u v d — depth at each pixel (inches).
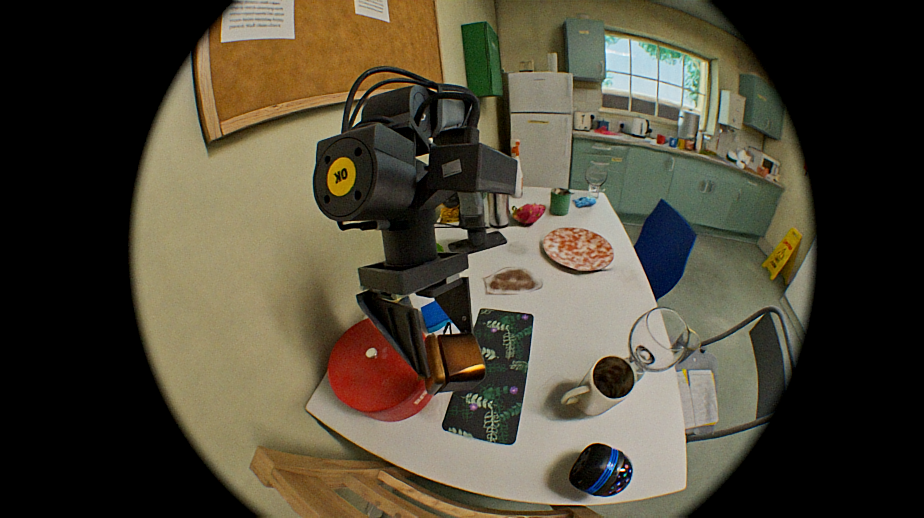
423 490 9.37
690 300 46.27
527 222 31.19
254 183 9.62
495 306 20.82
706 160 51.76
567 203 32.42
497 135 79.47
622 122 74.81
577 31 51.46
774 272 37.47
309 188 14.10
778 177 35.13
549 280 22.82
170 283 4.46
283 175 11.68
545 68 72.53
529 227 31.76
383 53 17.12
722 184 53.67
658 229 32.26
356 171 4.95
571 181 78.55
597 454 7.49
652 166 63.83
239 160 8.21
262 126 9.10
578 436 10.47
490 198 29.69
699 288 48.62
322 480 5.45
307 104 11.26
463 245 28.81
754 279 42.90
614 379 11.99
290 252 13.07
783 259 33.01
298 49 8.81
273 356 11.11
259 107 8.07
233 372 7.70
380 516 17.60
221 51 3.85
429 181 6.31
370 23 13.80
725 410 19.67
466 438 11.47
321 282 16.12
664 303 48.05
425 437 11.57
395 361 13.20
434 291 8.25
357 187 5.01
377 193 5.13
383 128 5.05
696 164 55.50
